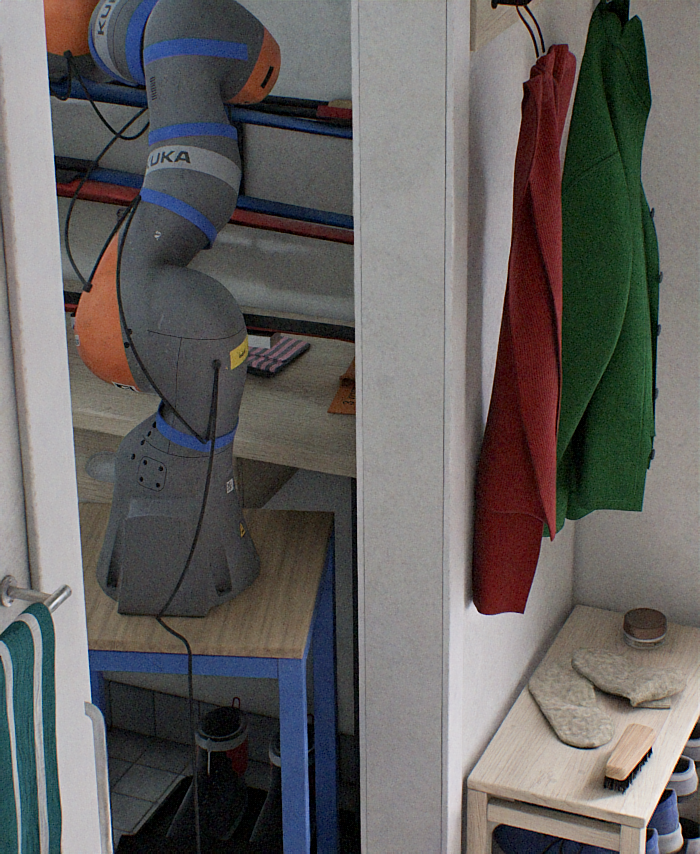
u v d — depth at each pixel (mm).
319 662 3315
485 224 2920
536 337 2869
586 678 3403
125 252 2908
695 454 3473
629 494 3209
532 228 2827
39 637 1766
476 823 3193
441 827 3130
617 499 3214
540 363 2882
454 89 2687
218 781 3805
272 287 3677
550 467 2942
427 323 2825
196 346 2856
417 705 3064
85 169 3658
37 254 1771
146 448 2942
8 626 1757
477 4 2711
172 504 2930
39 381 1804
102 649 2913
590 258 3079
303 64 3495
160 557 2923
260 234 3647
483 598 3066
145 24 3121
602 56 3018
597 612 3611
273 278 3670
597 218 3060
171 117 2953
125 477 2965
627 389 3153
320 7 3444
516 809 3162
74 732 1958
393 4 2675
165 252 2930
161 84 2961
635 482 3201
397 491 2942
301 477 3800
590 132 3034
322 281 3633
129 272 2889
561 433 3169
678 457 3488
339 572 3844
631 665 3436
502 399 2957
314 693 3338
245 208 3560
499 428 2973
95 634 2920
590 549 3618
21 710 1758
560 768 3189
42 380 1809
